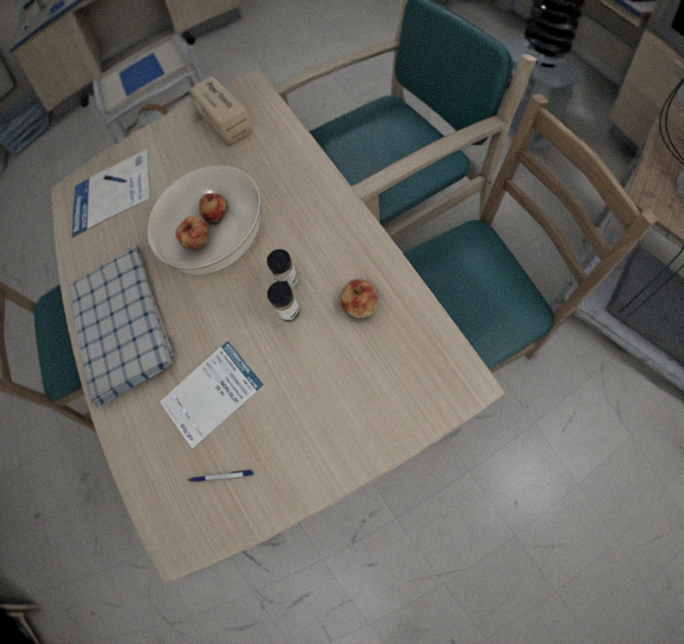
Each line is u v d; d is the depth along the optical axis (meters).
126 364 0.826
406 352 0.872
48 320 1.219
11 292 1.127
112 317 0.877
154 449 0.777
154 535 0.696
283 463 0.776
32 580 1.111
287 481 0.761
